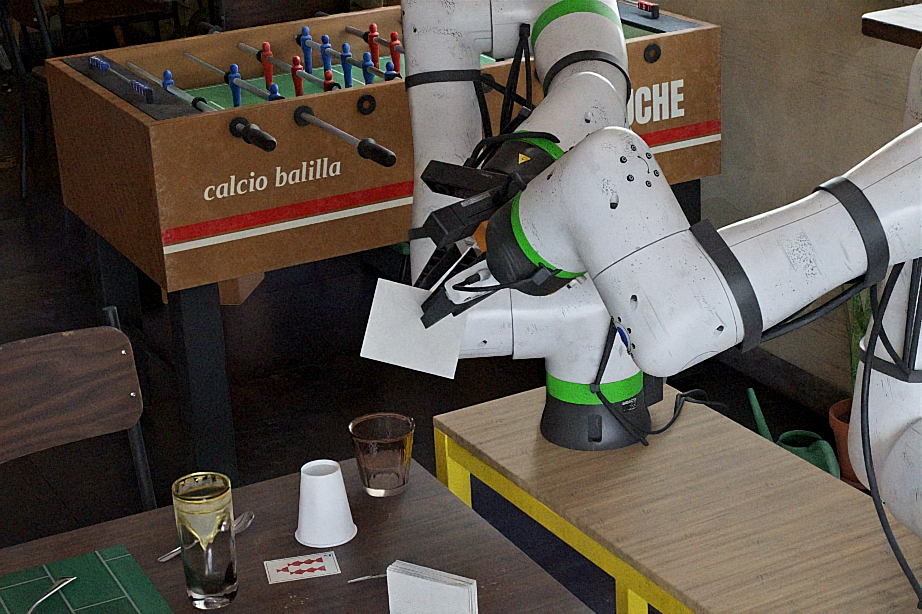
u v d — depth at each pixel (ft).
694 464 8.187
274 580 7.441
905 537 7.460
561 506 7.876
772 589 7.128
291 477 8.328
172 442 14.750
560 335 8.208
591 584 12.263
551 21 8.093
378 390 15.513
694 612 7.114
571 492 7.993
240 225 12.875
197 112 12.627
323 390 15.576
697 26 14.306
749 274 5.532
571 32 7.974
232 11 19.081
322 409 15.204
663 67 14.140
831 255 5.604
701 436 8.455
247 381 15.850
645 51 14.006
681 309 5.497
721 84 14.892
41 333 17.201
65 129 14.311
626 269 5.536
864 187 5.653
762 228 5.609
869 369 6.033
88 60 14.325
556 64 7.901
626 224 5.537
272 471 14.149
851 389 14.194
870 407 6.681
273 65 15.245
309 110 12.854
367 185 13.248
